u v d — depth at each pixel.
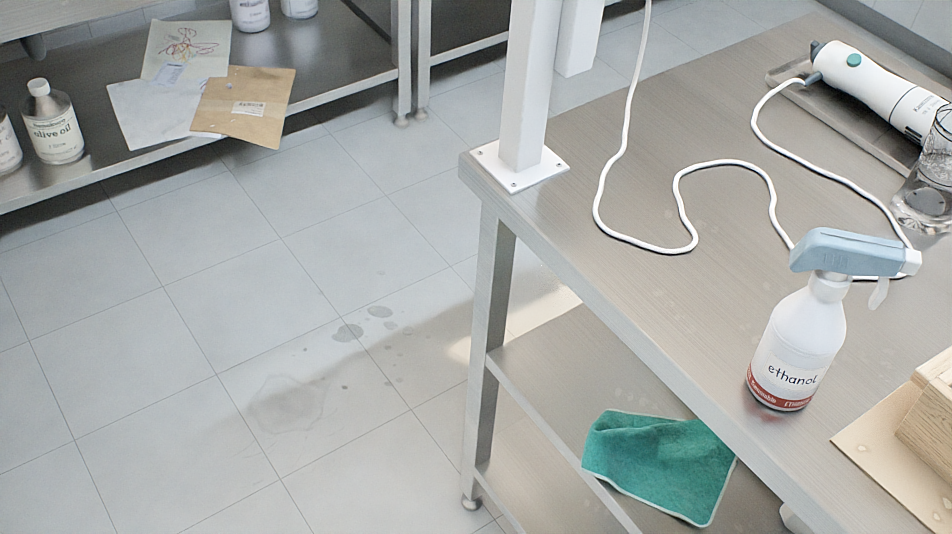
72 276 2.095
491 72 2.757
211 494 1.730
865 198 1.113
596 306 1.000
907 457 0.851
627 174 1.121
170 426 1.829
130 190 2.307
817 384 0.861
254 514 1.706
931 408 0.817
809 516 0.834
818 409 0.888
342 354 1.979
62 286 2.072
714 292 0.990
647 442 1.253
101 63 2.343
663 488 1.222
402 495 1.750
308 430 1.840
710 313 0.968
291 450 1.806
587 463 1.233
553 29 0.979
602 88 2.730
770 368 0.855
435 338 2.025
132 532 1.668
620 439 1.249
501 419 1.884
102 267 2.119
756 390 0.885
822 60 1.245
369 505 1.731
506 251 1.230
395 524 1.707
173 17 2.512
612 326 0.989
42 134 1.998
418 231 2.260
